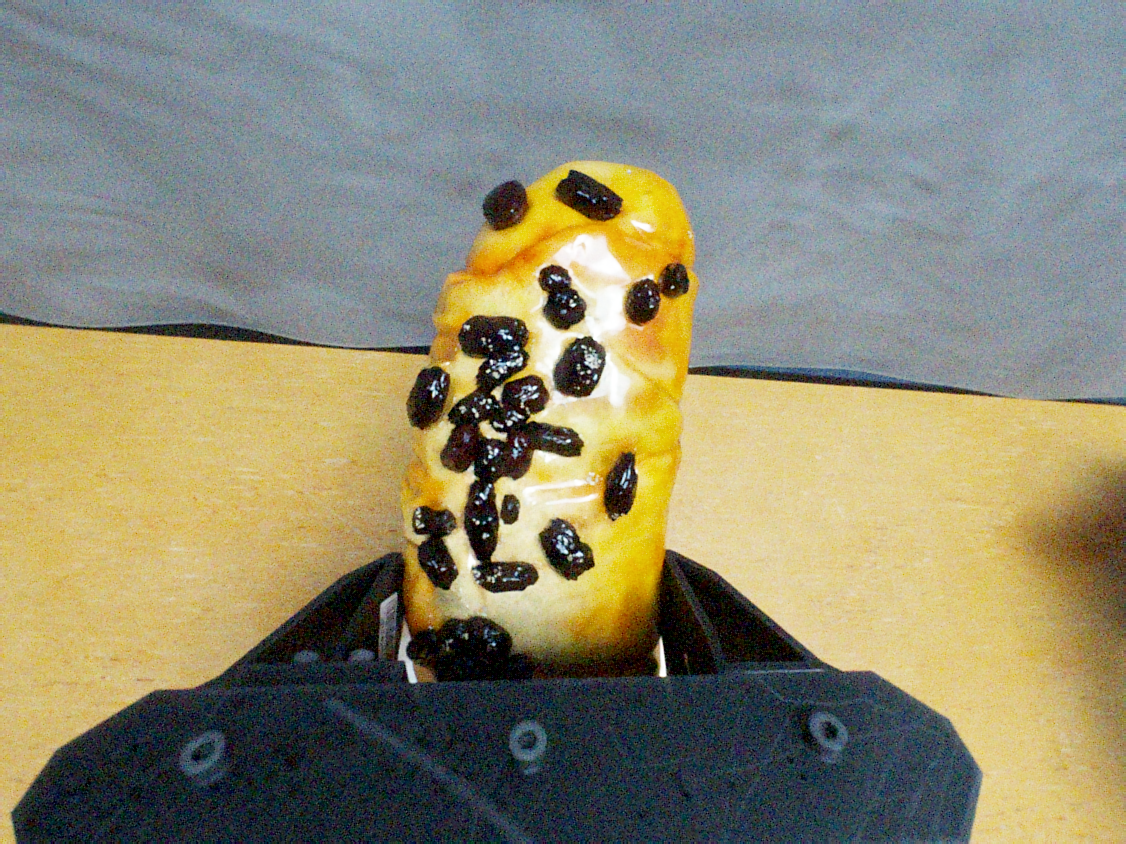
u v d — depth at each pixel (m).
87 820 0.057
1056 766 0.309
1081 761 0.312
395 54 0.190
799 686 0.073
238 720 0.066
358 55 0.189
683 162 0.220
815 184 0.236
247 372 0.351
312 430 0.340
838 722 0.067
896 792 0.063
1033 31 0.181
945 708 0.315
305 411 0.345
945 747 0.067
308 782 0.061
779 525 0.350
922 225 0.265
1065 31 0.181
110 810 0.058
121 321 0.349
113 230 0.279
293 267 0.290
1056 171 0.236
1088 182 0.241
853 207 0.253
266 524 0.314
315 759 0.063
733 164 0.221
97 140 0.226
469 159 0.231
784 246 0.274
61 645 0.278
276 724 0.066
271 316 0.341
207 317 0.355
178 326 0.493
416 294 0.320
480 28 0.182
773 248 0.274
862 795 0.062
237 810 0.058
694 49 0.179
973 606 0.343
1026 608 0.346
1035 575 0.356
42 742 0.261
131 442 0.324
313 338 0.360
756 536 0.345
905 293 0.318
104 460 0.318
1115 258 0.278
